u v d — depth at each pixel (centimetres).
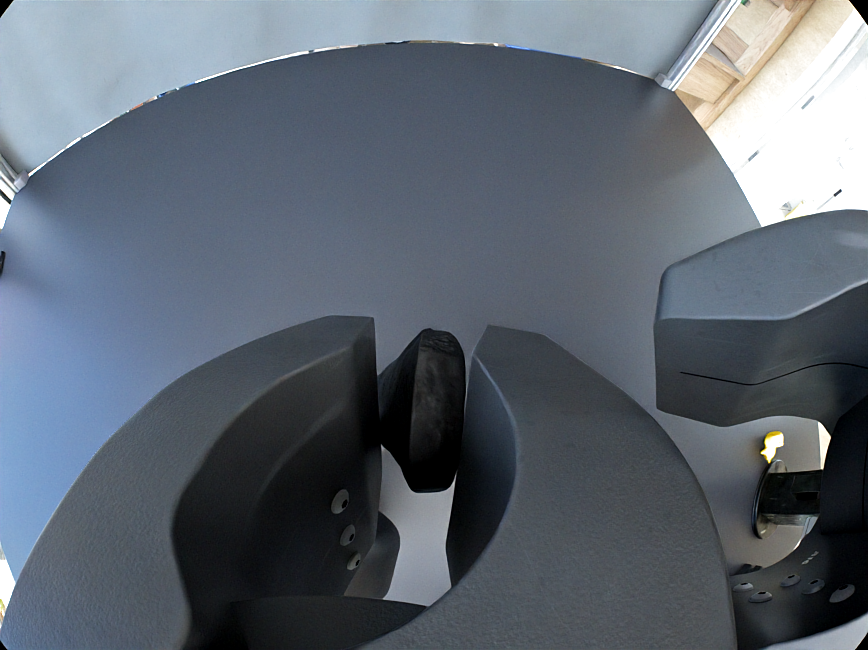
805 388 5.5
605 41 49.0
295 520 5.4
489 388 5.3
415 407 7.2
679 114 54.8
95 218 30.2
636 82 55.2
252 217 33.1
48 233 28.2
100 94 28.9
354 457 7.3
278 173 35.0
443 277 34.0
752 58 49.8
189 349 28.4
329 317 8.3
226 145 35.5
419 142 38.8
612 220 39.8
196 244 31.4
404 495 27.8
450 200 36.8
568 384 5.2
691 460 32.2
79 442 23.0
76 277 27.7
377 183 36.2
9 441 19.1
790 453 35.0
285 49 41.0
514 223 37.1
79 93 25.3
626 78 54.7
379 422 10.6
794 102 47.1
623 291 36.8
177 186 33.0
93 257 28.8
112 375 26.0
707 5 32.2
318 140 37.1
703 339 5.3
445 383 7.5
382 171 36.7
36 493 18.8
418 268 33.9
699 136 53.7
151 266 29.9
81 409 24.1
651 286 37.8
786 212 191.4
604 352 34.2
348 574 8.2
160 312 28.8
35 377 23.1
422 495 28.0
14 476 17.9
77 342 25.9
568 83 48.7
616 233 39.3
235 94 38.4
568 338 34.1
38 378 23.2
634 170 44.0
